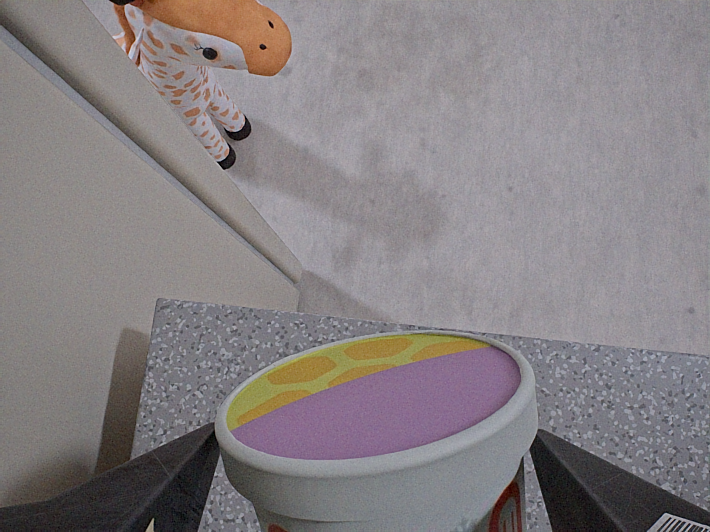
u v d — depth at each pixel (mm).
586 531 89
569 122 1307
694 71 1310
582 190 1273
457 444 91
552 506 107
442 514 95
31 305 307
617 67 1325
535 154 1297
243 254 739
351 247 1285
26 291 302
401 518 94
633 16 1347
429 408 107
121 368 422
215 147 1240
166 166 488
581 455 105
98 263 374
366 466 89
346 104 1354
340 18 1400
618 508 83
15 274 291
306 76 1376
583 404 326
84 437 377
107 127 390
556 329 1218
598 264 1239
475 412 102
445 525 96
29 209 297
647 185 1265
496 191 1287
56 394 339
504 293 1241
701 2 1342
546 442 112
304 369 142
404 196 1300
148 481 93
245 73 1389
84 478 381
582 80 1324
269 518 106
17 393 302
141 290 444
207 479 115
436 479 90
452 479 91
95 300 375
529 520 316
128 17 731
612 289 1226
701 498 312
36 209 303
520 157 1299
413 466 89
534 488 319
